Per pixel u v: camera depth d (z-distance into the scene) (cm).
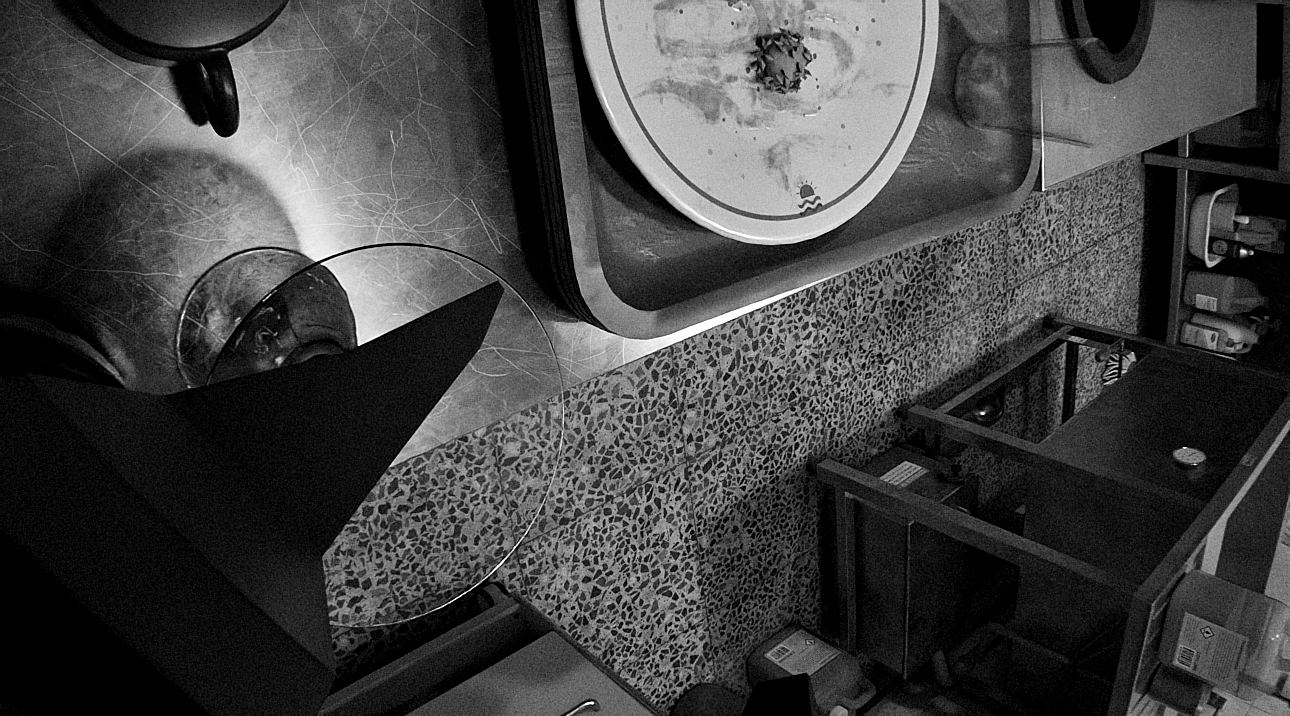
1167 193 300.1
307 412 6.8
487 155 40.1
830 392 198.5
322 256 36.5
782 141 47.1
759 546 197.2
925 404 224.6
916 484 200.3
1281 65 278.5
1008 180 62.2
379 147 36.8
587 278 40.7
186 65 30.5
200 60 27.7
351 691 129.4
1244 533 219.8
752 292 47.4
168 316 33.0
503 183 41.0
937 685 237.9
